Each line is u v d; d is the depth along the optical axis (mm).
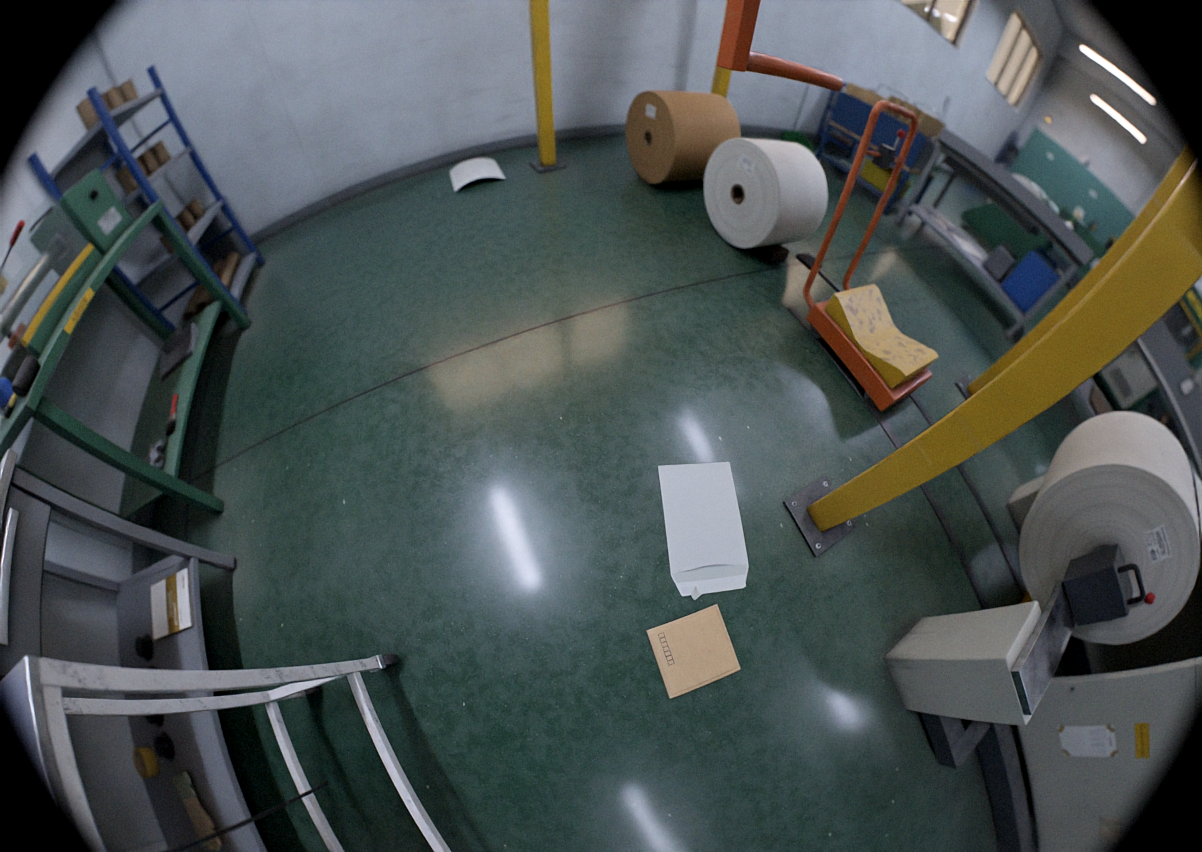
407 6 1011
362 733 675
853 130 1921
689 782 669
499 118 1943
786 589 907
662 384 1205
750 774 671
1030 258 1210
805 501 1015
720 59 560
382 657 729
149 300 933
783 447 1111
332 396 1155
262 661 716
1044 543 568
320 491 987
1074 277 2386
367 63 1214
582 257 1517
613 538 970
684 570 931
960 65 1858
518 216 1691
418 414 1127
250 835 321
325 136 1467
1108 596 296
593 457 1077
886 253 1790
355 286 1445
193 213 1006
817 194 1251
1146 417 328
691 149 1568
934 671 605
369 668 659
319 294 1432
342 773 605
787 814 601
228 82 789
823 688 771
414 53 1300
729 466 1075
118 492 690
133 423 837
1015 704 359
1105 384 1446
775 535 979
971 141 3187
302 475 1008
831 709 741
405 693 746
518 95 1840
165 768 321
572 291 1406
